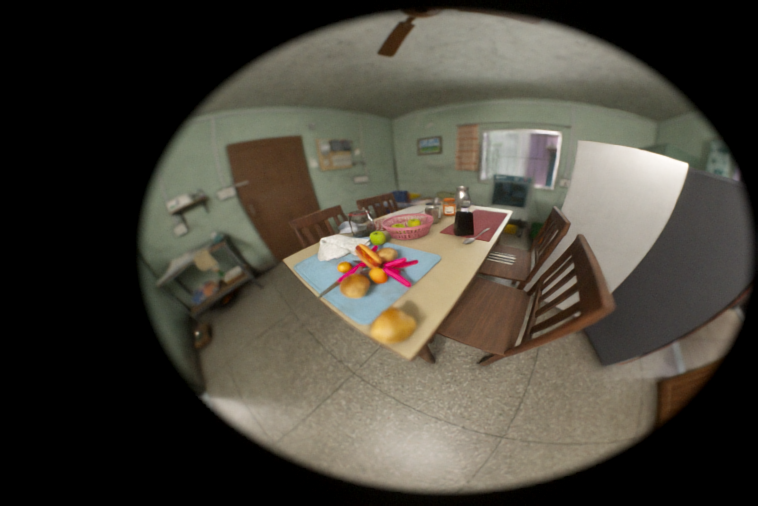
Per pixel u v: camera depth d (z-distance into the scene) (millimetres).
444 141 2177
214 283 676
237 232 988
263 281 1228
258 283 1083
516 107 1348
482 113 1607
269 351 555
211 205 602
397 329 232
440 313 317
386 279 391
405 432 296
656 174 270
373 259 388
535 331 372
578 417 252
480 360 719
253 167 865
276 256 1514
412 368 673
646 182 324
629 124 728
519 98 1217
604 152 398
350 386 511
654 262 391
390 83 889
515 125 1569
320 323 893
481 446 214
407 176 2960
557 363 622
